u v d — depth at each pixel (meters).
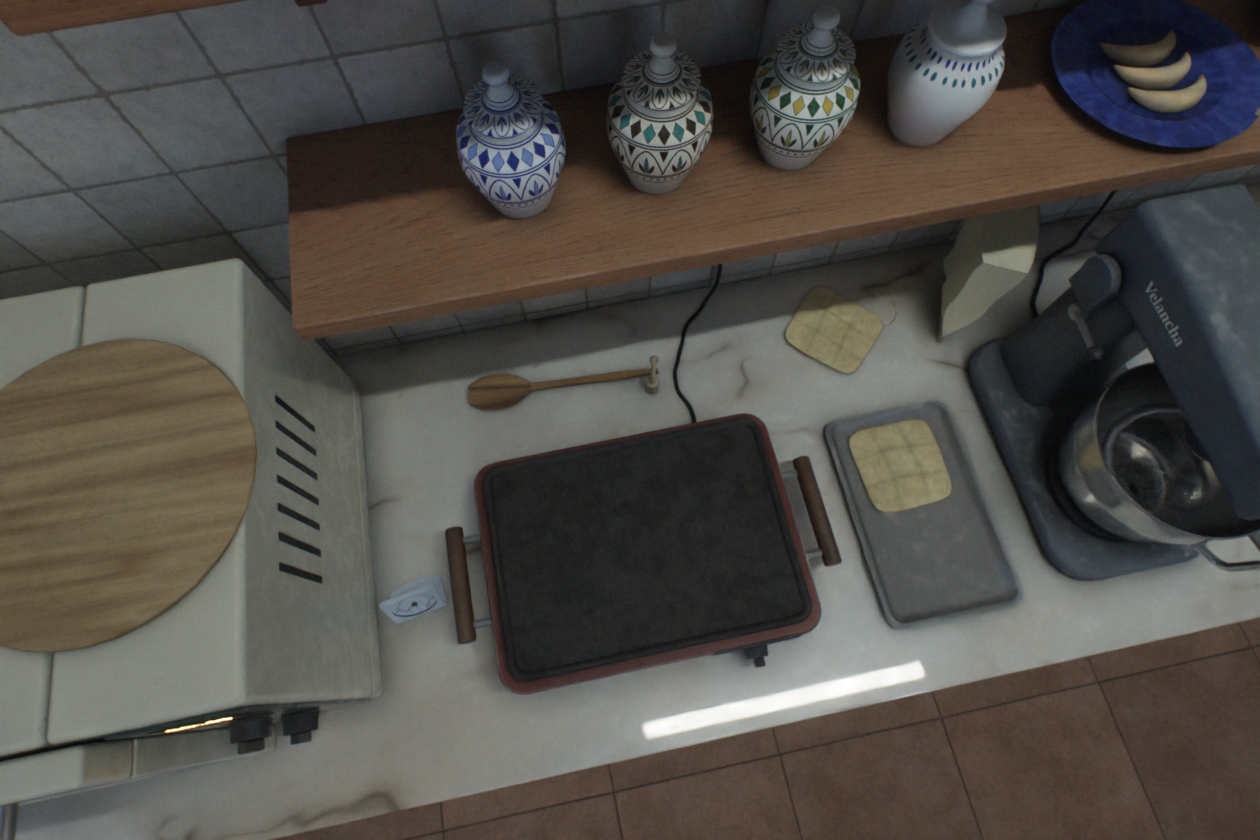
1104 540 0.932
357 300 0.618
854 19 0.694
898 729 1.678
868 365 1.067
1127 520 0.824
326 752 0.885
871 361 1.069
